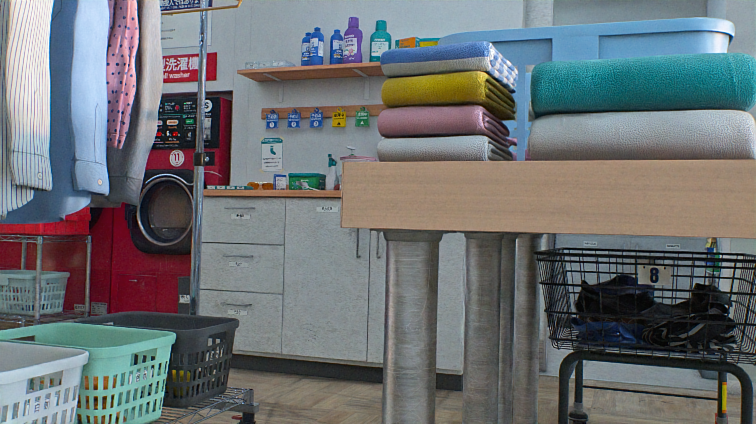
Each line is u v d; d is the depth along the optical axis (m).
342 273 3.146
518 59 1.311
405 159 1.038
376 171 1.005
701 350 1.621
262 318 3.269
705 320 1.611
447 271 2.991
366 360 3.098
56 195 1.485
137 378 1.699
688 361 1.669
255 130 3.921
